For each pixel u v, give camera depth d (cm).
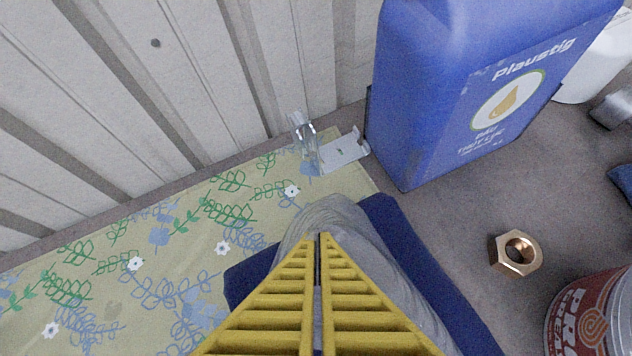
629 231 37.7
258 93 46.1
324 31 40.1
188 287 39.9
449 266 38.0
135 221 45.0
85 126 36.5
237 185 46.0
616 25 38.9
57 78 31.3
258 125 48.9
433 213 41.2
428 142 32.2
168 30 31.9
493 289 36.3
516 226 39.3
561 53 28.2
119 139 40.2
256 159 47.7
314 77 45.8
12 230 44.7
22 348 38.6
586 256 36.9
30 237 47.3
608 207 39.2
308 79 45.6
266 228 42.5
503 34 23.6
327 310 9.4
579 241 37.8
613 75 42.0
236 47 37.5
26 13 26.1
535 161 43.0
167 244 42.9
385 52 29.9
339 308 10.1
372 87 36.2
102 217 45.9
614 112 41.1
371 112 39.4
